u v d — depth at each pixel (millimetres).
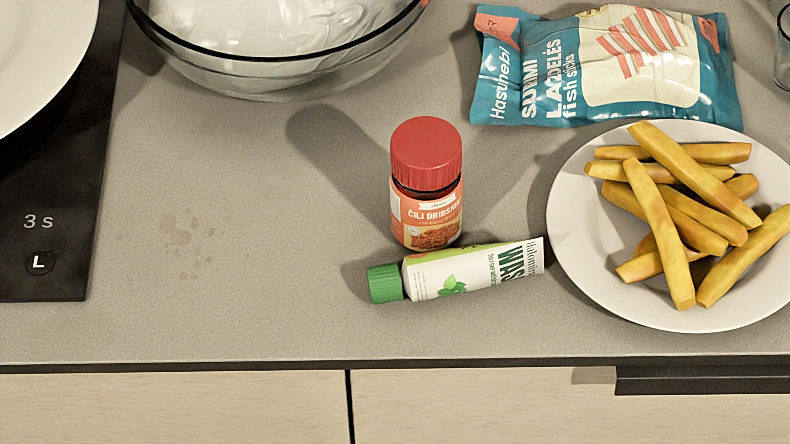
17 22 1028
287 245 986
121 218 1002
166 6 1010
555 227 971
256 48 1007
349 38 1031
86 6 1022
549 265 973
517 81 1057
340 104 1058
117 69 1076
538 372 987
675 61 1036
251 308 958
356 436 1047
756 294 939
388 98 1060
